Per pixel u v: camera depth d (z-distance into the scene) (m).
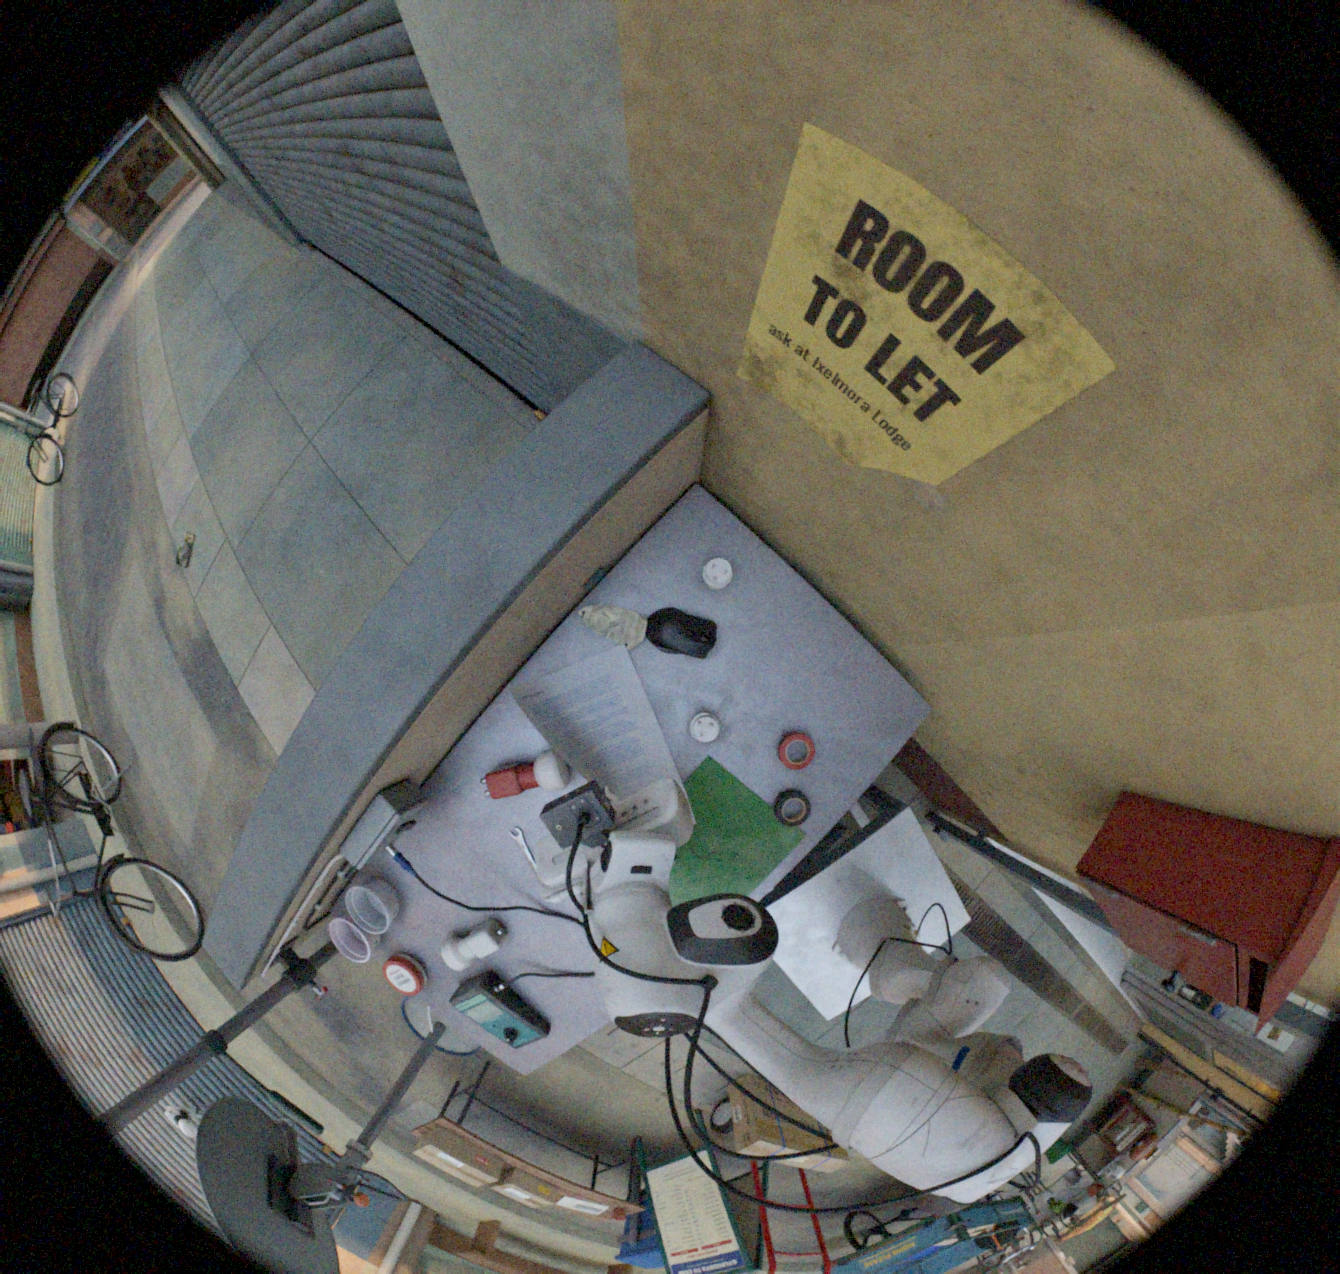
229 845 1.396
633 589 0.704
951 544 0.378
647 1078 1.383
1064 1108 0.150
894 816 0.833
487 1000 0.603
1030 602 0.339
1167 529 0.167
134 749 1.396
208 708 1.431
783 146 0.155
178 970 1.177
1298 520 0.071
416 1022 1.072
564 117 0.196
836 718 0.698
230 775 1.418
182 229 1.672
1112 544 0.216
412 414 1.513
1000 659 0.451
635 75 0.138
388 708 0.452
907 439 0.316
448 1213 1.103
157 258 1.647
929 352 0.230
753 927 0.369
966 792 0.998
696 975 0.330
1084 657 0.318
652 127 0.182
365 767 0.448
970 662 0.518
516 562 0.462
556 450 0.469
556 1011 0.662
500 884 0.675
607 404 0.473
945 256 0.161
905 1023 0.485
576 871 0.471
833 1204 1.301
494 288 0.799
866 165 0.139
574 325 0.544
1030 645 0.383
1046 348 0.161
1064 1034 1.394
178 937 1.204
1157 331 0.097
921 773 1.244
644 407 0.473
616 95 0.160
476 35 0.105
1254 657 0.137
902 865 0.824
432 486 1.498
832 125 0.126
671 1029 0.304
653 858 0.415
